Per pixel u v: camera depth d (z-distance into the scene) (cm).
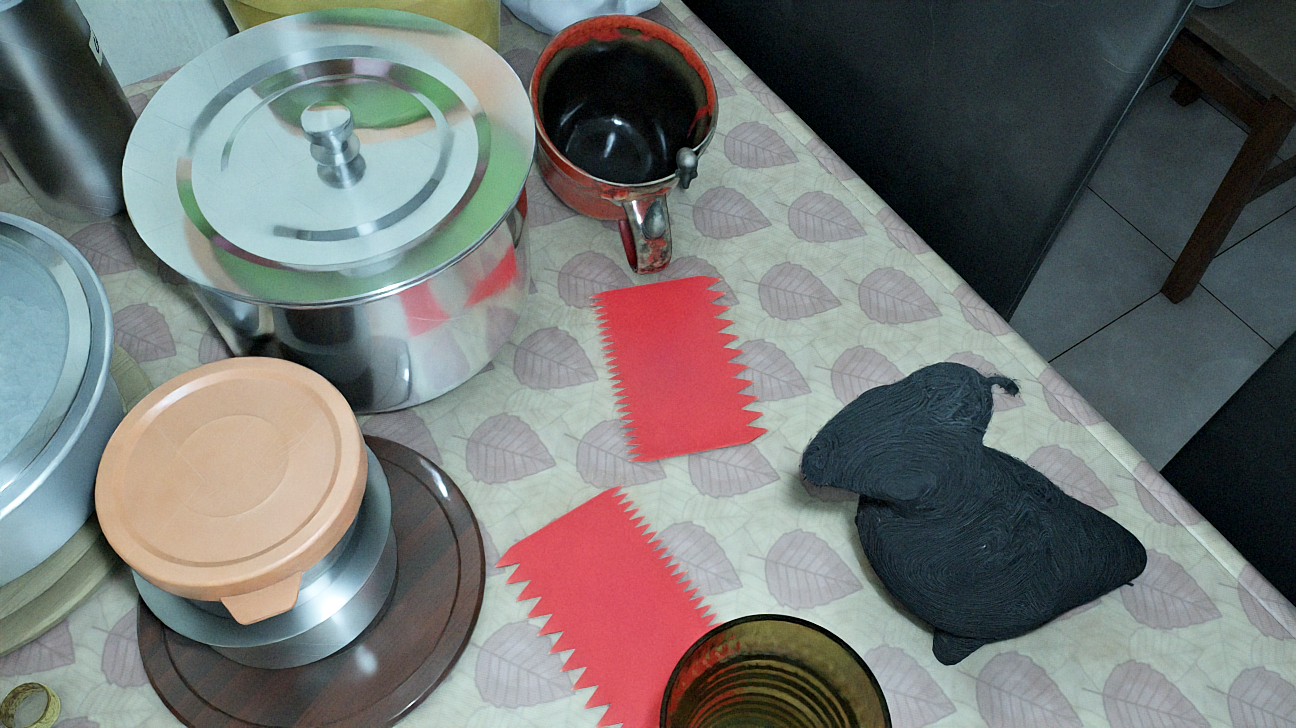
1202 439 63.4
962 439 34.3
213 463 41.8
